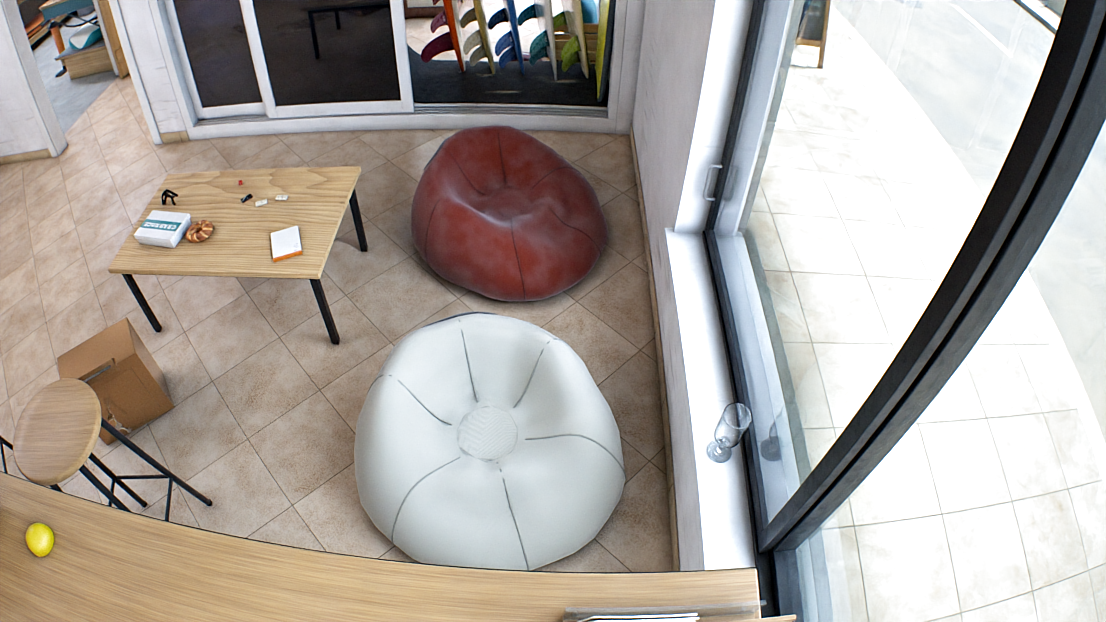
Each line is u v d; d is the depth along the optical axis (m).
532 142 2.700
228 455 1.989
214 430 2.054
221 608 0.700
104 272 2.598
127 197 3.001
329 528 1.835
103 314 2.414
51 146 3.309
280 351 2.306
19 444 1.152
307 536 1.810
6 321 2.365
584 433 1.800
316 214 2.206
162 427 2.045
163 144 3.352
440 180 2.439
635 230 2.779
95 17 4.254
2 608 0.618
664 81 2.276
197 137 3.351
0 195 3.125
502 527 1.734
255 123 3.292
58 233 2.814
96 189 3.074
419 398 1.854
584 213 2.653
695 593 0.740
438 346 1.888
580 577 0.761
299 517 1.853
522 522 1.734
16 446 1.147
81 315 2.406
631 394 2.201
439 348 1.891
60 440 1.179
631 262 2.643
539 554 1.719
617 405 2.170
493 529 1.730
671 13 2.092
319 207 2.232
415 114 3.271
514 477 1.759
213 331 2.365
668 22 2.157
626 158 3.152
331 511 1.876
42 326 2.353
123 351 1.847
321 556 0.768
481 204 2.583
